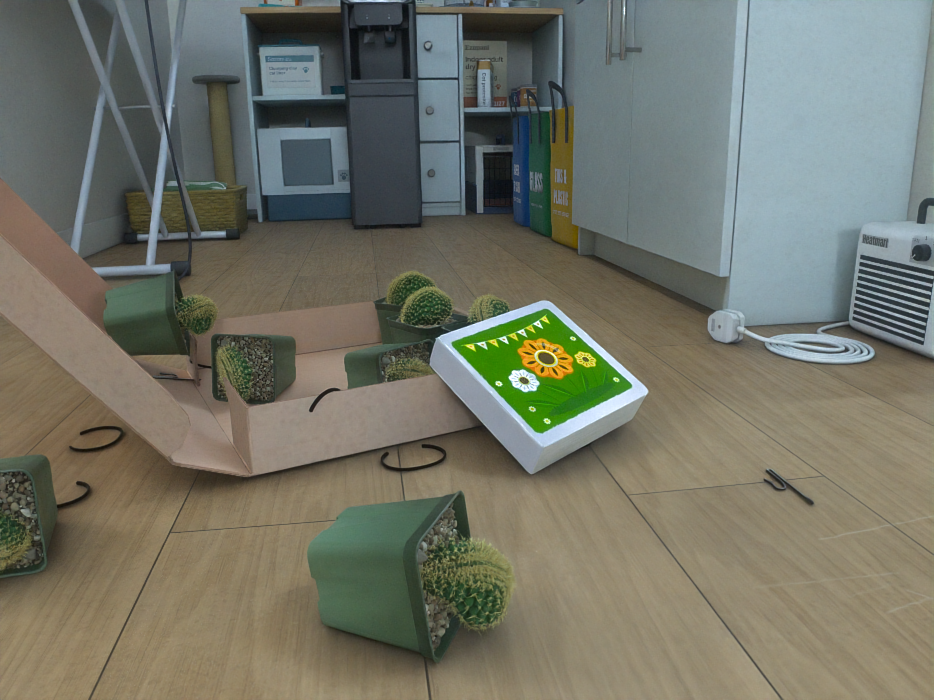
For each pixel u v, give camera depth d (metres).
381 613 0.418
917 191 1.136
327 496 0.620
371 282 1.611
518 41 3.459
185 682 0.400
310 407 0.658
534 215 2.488
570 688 0.393
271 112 3.385
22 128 1.752
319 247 2.206
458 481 0.645
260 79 3.176
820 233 1.146
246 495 0.624
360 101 2.550
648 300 1.378
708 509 0.586
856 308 1.109
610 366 0.739
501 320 0.751
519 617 0.456
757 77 1.062
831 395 0.844
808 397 0.839
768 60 1.057
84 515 0.590
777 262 1.149
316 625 0.450
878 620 0.441
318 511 0.595
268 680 0.402
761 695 0.383
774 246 1.141
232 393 0.677
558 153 2.128
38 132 1.843
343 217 3.092
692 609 0.459
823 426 0.752
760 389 0.870
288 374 0.861
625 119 1.506
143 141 2.765
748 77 1.060
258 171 2.990
